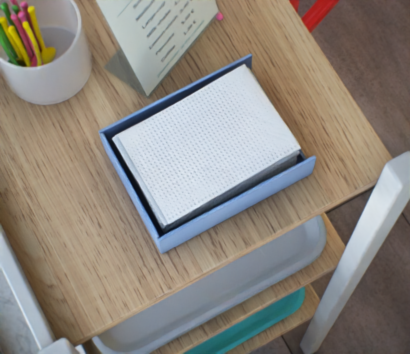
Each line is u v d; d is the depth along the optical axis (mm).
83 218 762
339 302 1152
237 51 810
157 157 730
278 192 765
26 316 705
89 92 800
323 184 766
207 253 749
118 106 795
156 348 1001
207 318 1004
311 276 1046
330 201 761
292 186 766
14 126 791
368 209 830
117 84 802
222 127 737
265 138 732
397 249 1629
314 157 730
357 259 948
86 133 787
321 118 787
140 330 1013
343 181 767
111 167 776
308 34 814
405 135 1702
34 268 748
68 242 755
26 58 759
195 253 749
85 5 830
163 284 741
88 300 738
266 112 739
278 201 762
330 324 1318
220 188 720
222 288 1027
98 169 776
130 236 755
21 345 1137
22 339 1139
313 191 765
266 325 1307
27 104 798
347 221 1648
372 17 1786
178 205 715
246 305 1036
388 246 1631
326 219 1068
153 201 719
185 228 715
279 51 809
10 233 759
